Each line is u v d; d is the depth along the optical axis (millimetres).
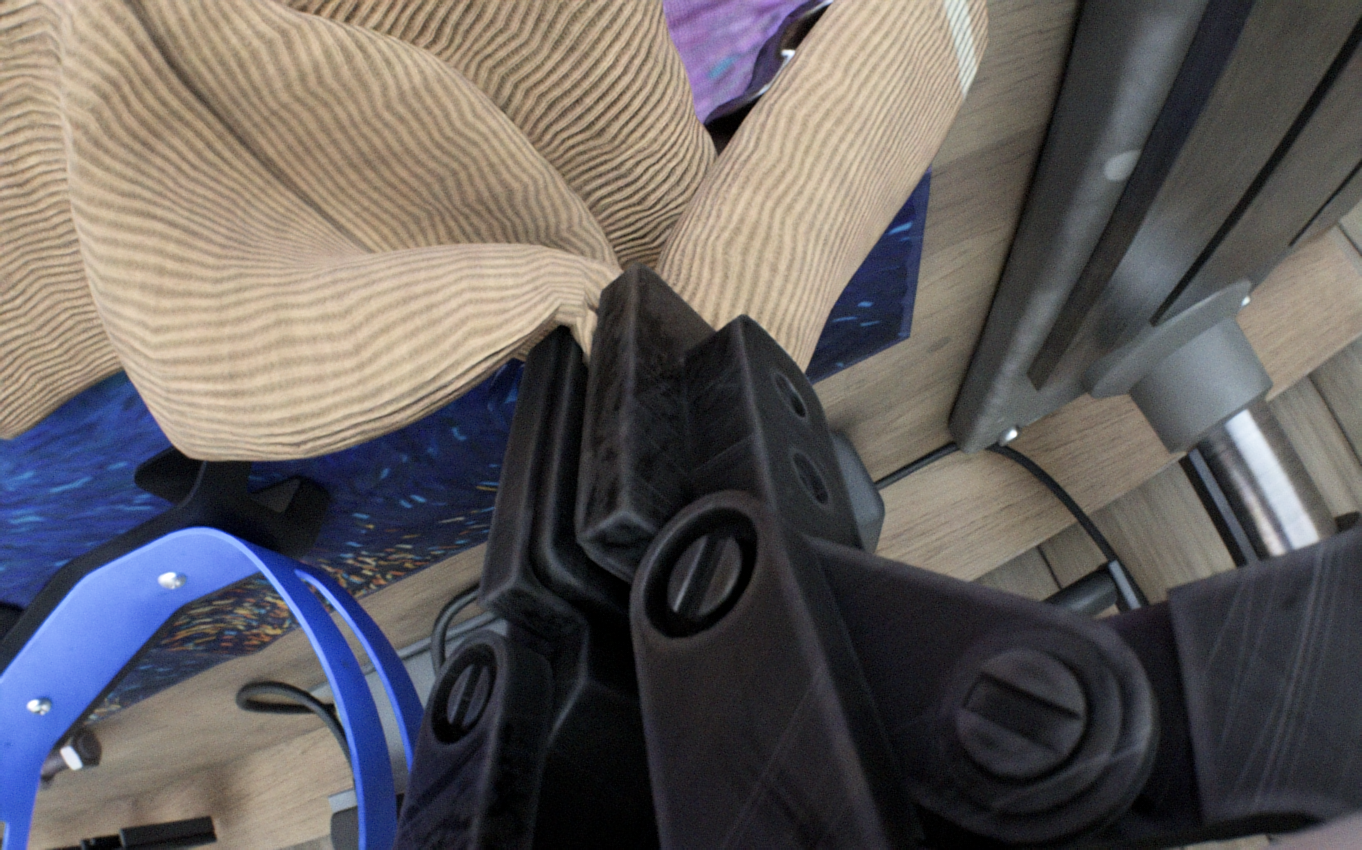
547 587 57
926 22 89
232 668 288
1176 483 453
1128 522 455
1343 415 431
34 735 137
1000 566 469
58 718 142
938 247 203
